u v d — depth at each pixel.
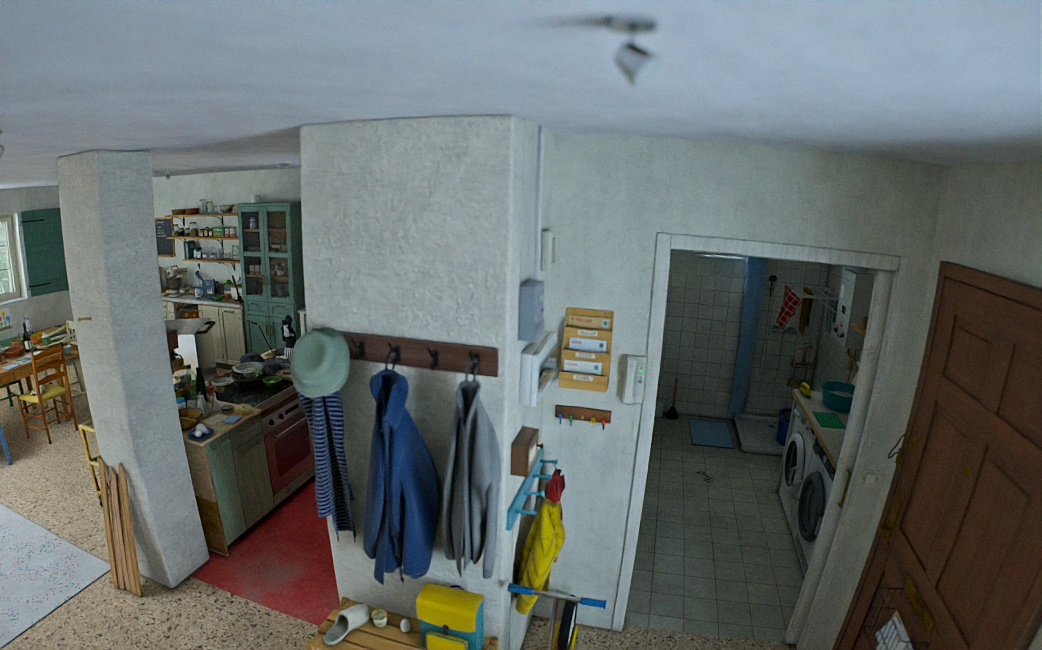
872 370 2.148
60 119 1.200
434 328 1.890
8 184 4.609
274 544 3.353
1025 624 1.021
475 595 2.051
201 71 0.885
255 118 1.604
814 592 2.461
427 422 1.991
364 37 0.751
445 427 1.976
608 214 2.263
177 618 2.582
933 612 1.489
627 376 2.353
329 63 0.912
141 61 0.757
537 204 2.022
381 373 1.884
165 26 0.600
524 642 2.682
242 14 0.595
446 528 1.953
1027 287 1.229
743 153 2.054
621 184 2.217
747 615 2.825
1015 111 0.768
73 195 2.249
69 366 6.361
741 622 2.774
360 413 2.063
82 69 0.744
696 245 2.185
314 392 1.925
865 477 2.213
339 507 2.200
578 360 2.382
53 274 6.494
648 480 4.383
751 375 5.426
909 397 2.049
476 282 1.808
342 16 0.642
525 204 1.880
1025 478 1.158
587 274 2.349
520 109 1.542
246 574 3.030
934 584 1.528
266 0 0.555
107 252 2.297
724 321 5.373
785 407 5.404
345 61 0.904
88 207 2.233
